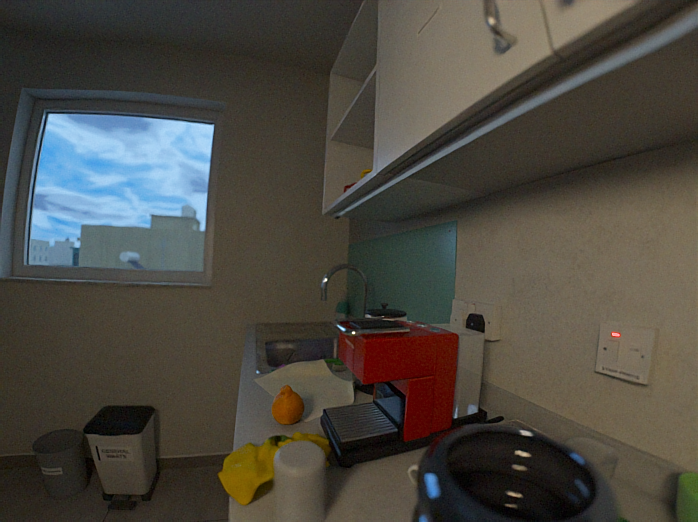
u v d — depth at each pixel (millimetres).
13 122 1024
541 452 261
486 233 685
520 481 271
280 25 1250
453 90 346
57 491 923
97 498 1006
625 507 277
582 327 452
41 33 1029
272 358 1177
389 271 1179
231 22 1206
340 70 1011
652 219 346
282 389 546
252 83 1498
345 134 981
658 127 277
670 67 181
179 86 1353
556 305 503
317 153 1652
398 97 495
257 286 1543
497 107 310
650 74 197
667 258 326
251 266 1530
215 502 1178
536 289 547
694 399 272
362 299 1459
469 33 311
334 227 1701
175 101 1402
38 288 1122
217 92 1430
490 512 160
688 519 210
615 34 167
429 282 905
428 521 183
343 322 527
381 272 1253
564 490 218
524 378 559
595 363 423
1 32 984
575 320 465
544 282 531
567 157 420
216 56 1415
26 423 1069
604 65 197
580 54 201
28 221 1183
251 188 1519
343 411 516
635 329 347
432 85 392
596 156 398
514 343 592
